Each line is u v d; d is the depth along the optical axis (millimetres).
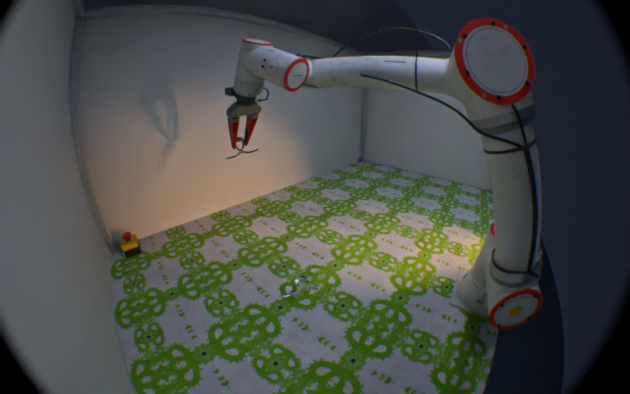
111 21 373
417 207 954
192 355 294
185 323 372
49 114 212
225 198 957
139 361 232
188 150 773
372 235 756
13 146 84
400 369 273
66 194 291
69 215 284
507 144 190
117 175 569
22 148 111
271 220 874
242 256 645
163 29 540
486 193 1067
